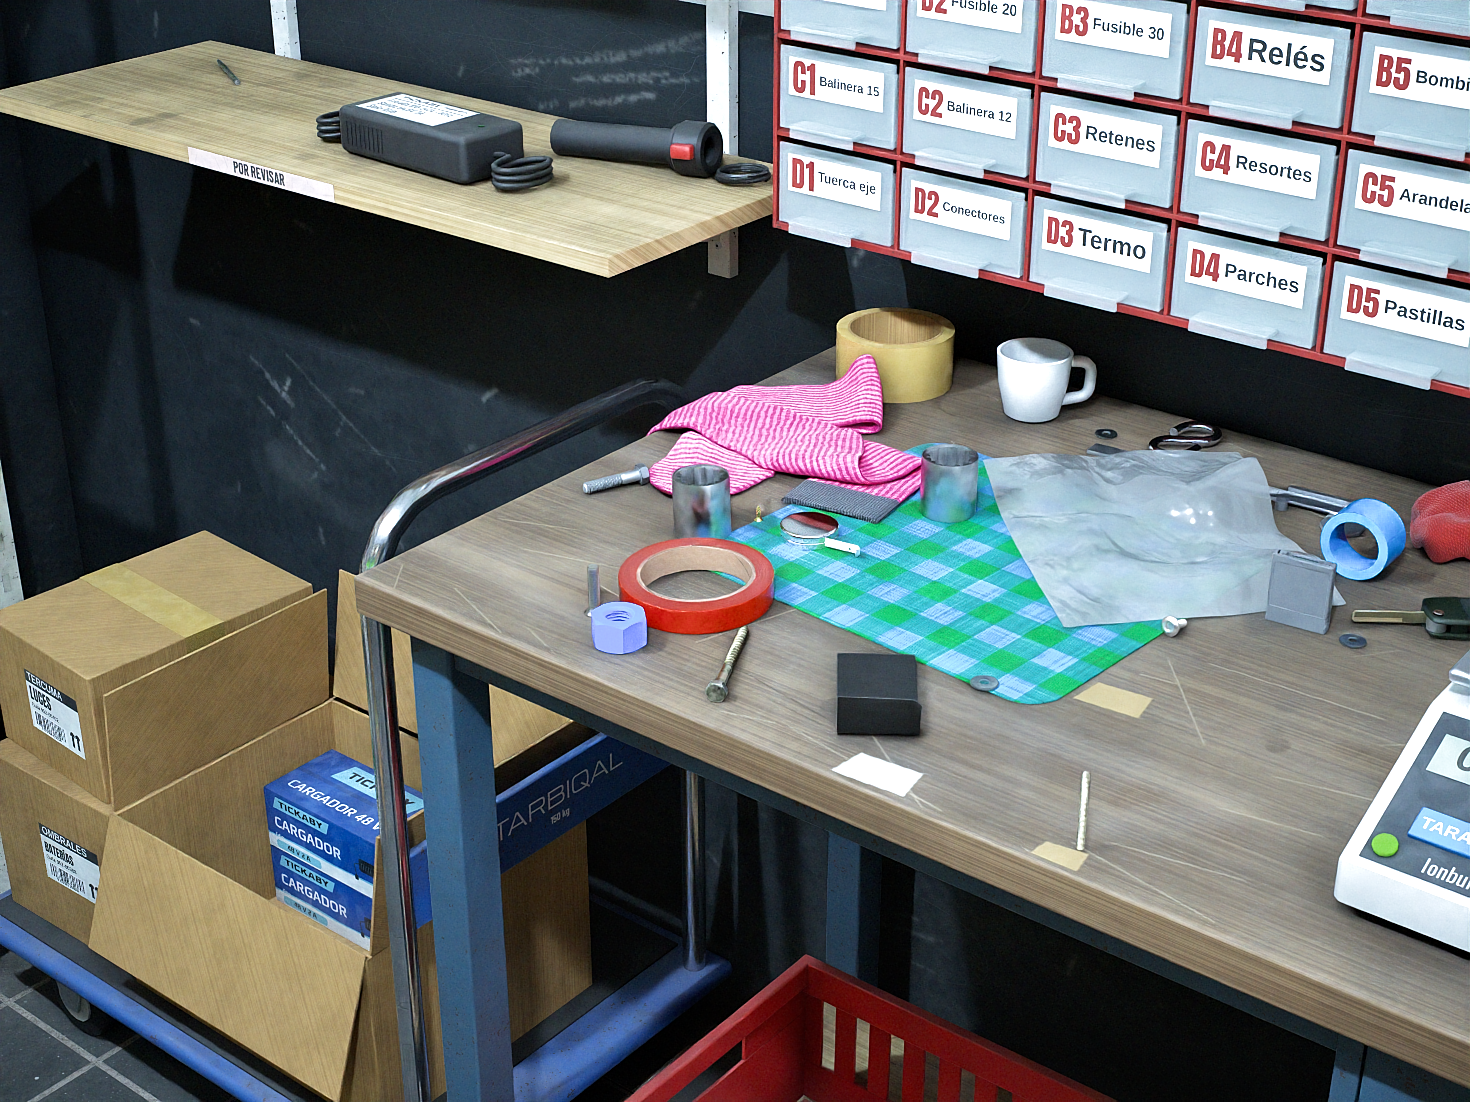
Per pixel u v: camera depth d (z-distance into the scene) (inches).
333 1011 77.50
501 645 55.73
